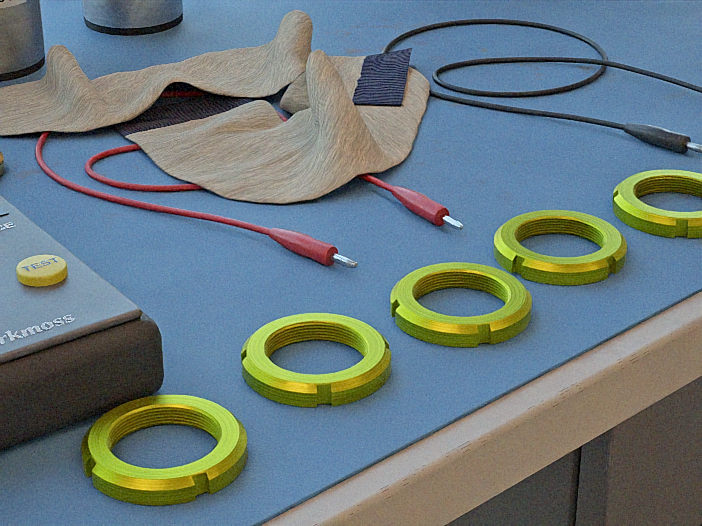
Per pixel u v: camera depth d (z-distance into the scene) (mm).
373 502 557
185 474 550
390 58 923
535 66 933
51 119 847
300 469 568
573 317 667
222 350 643
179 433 589
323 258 703
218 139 819
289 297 682
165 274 701
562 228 734
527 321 659
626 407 652
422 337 648
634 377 648
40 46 926
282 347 645
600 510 734
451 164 807
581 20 1006
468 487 593
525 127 850
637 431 725
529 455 614
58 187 782
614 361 639
